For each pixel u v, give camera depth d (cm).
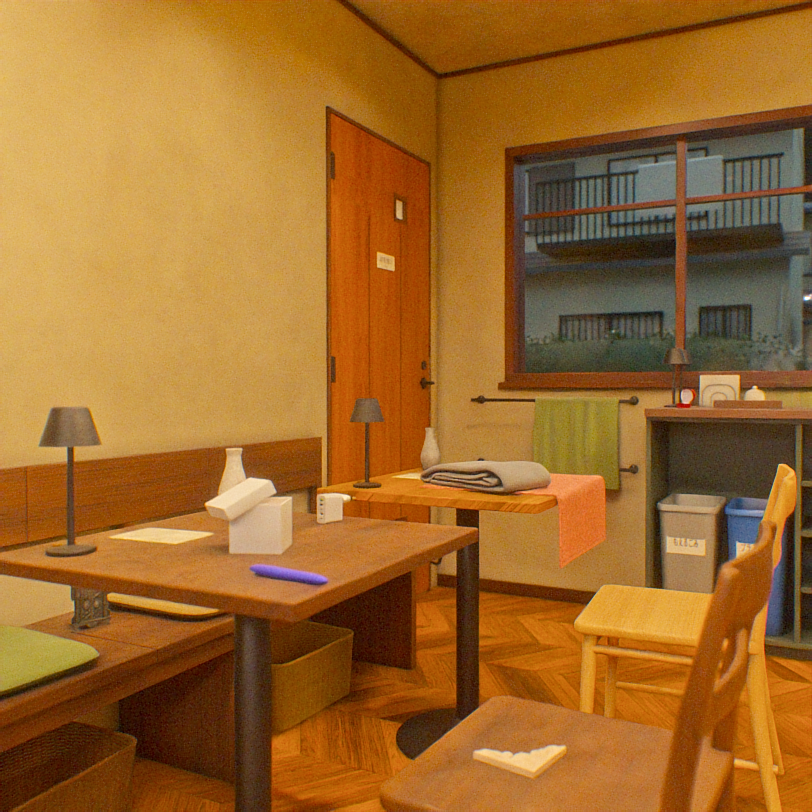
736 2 321.0
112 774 173.7
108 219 216.1
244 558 126.3
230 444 261.2
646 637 180.9
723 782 114.3
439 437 399.8
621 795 108.7
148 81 228.3
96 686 157.9
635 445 356.2
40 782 188.2
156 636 181.0
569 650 302.9
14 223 191.2
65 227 203.9
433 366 395.1
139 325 226.2
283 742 225.1
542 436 365.6
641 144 360.0
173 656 181.4
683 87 344.0
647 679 273.0
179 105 239.3
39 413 197.7
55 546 130.4
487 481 201.5
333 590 108.2
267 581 111.5
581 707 188.2
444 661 291.0
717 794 110.2
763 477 330.9
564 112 367.8
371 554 129.2
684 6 324.3
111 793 174.1
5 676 146.2
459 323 393.7
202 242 248.6
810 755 216.9
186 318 242.7
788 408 307.3
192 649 186.8
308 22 297.9
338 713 244.9
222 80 256.1
